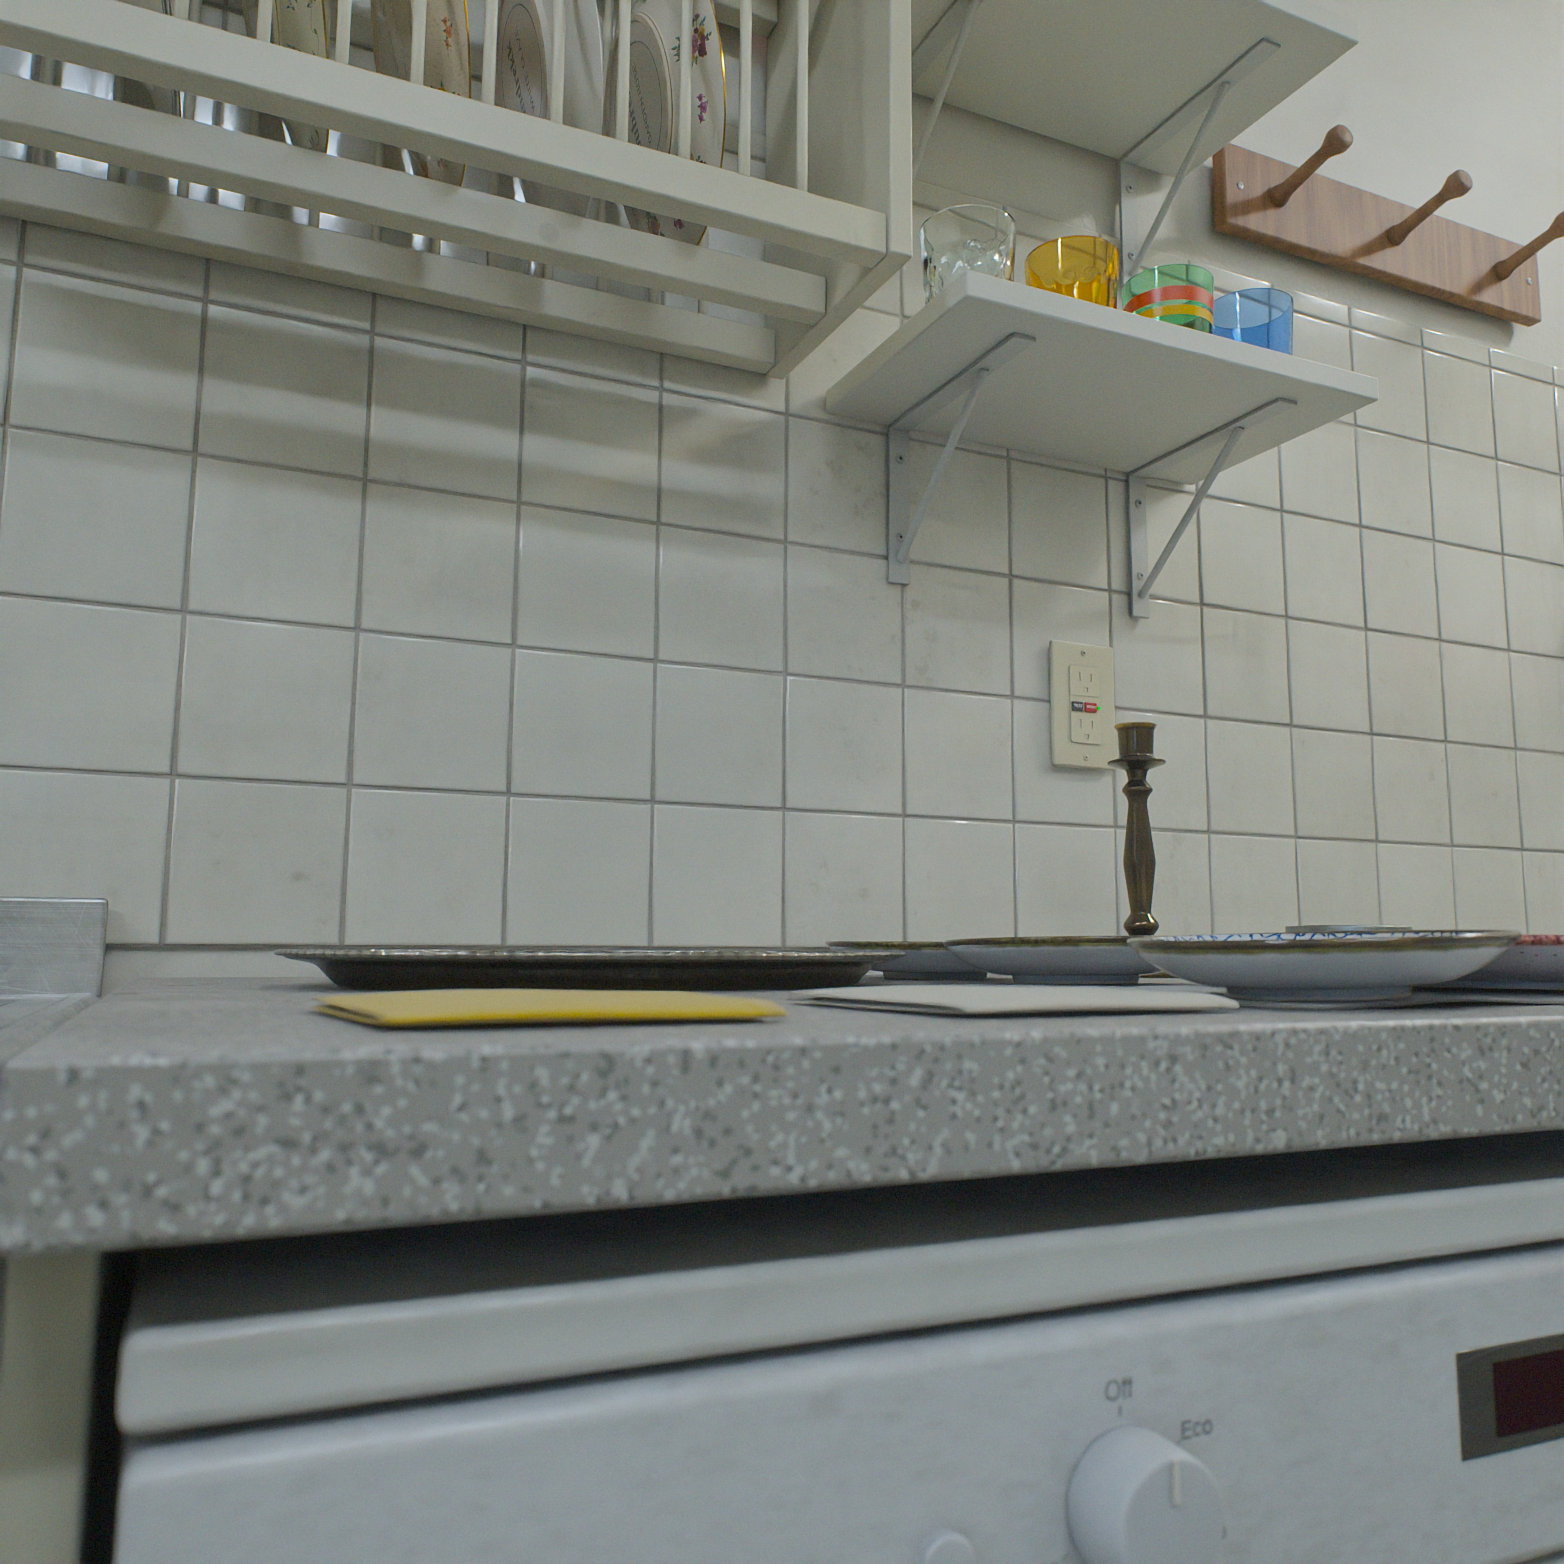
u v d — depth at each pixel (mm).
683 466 1026
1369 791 1310
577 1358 313
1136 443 1145
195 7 884
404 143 754
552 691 960
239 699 867
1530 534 1466
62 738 820
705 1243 361
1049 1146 363
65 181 831
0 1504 284
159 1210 268
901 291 1138
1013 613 1147
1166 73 1133
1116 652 1192
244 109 913
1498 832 1386
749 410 1058
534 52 854
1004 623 1142
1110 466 1201
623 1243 360
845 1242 363
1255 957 494
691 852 992
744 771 1019
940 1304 356
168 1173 270
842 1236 370
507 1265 335
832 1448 331
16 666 814
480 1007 353
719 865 1001
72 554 835
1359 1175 475
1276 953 488
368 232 941
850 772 1059
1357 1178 468
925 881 1077
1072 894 1139
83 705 828
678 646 1007
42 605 824
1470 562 1417
